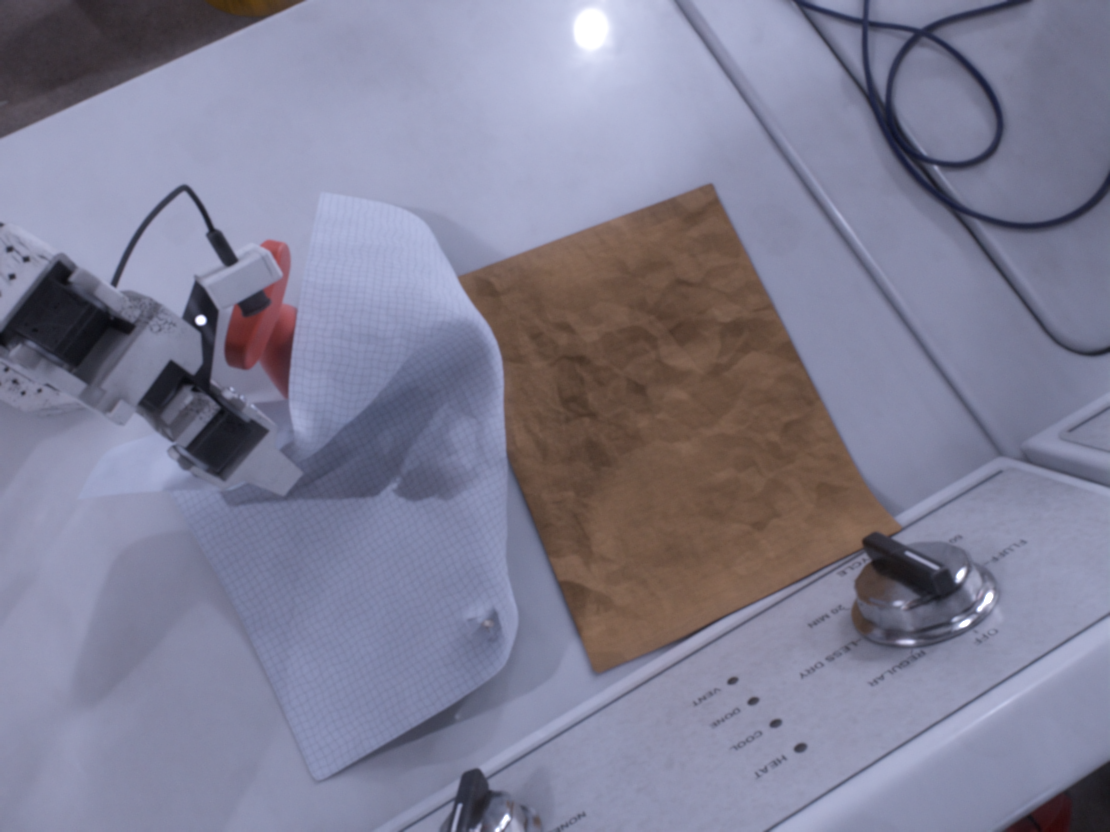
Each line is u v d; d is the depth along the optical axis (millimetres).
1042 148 746
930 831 455
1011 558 565
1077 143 747
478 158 751
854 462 684
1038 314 718
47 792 620
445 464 620
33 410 675
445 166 749
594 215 738
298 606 642
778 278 724
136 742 629
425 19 786
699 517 671
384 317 601
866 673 530
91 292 457
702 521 670
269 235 731
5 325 447
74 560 662
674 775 524
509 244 731
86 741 629
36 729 631
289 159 750
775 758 502
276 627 643
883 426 692
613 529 668
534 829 528
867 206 736
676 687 594
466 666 606
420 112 762
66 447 684
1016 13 780
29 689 638
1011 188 737
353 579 633
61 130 755
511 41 781
